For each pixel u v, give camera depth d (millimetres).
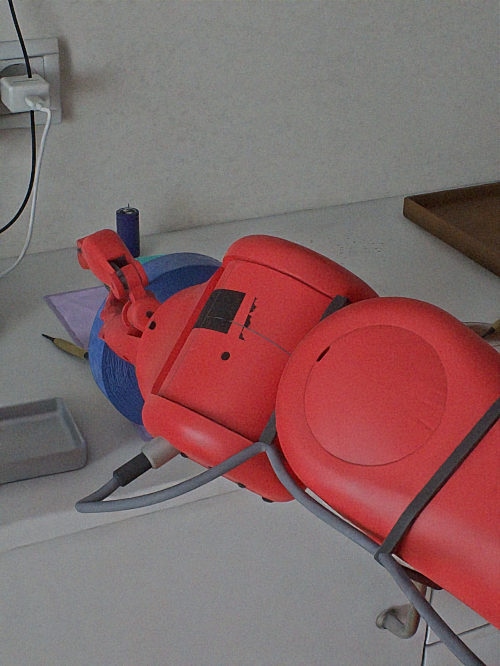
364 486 386
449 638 324
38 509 718
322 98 1160
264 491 443
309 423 402
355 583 893
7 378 868
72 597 769
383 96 1193
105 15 1019
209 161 1135
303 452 400
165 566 794
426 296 1017
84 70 1034
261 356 438
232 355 440
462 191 1214
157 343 519
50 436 788
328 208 1211
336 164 1205
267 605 859
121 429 806
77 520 726
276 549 836
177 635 830
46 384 861
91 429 805
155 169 1112
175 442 439
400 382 395
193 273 754
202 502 783
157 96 1078
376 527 388
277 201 1192
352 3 1127
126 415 776
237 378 437
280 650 889
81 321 956
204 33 1070
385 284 1038
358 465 389
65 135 1054
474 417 381
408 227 1167
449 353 391
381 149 1222
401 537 378
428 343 396
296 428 404
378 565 895
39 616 763
